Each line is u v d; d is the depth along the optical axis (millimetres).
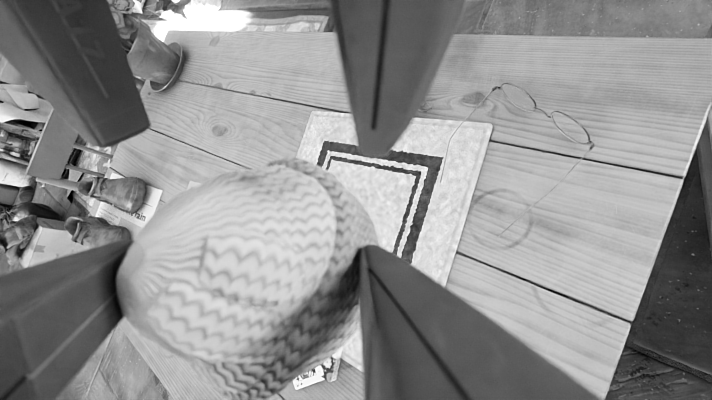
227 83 803
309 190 99
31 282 78
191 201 87
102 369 2165
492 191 429
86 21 95
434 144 482
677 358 847
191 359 95
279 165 110
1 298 71
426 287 82
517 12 1282
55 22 89
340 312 112
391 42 54
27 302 71
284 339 100
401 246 471
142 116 112
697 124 341
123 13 759
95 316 88
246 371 100
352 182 540
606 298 346
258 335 92
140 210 855
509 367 55
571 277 365
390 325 66
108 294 93
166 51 907
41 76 93
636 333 899
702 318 840
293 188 99
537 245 389
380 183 513
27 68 93
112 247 100
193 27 2603
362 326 89
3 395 66
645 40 382
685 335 849
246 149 707
